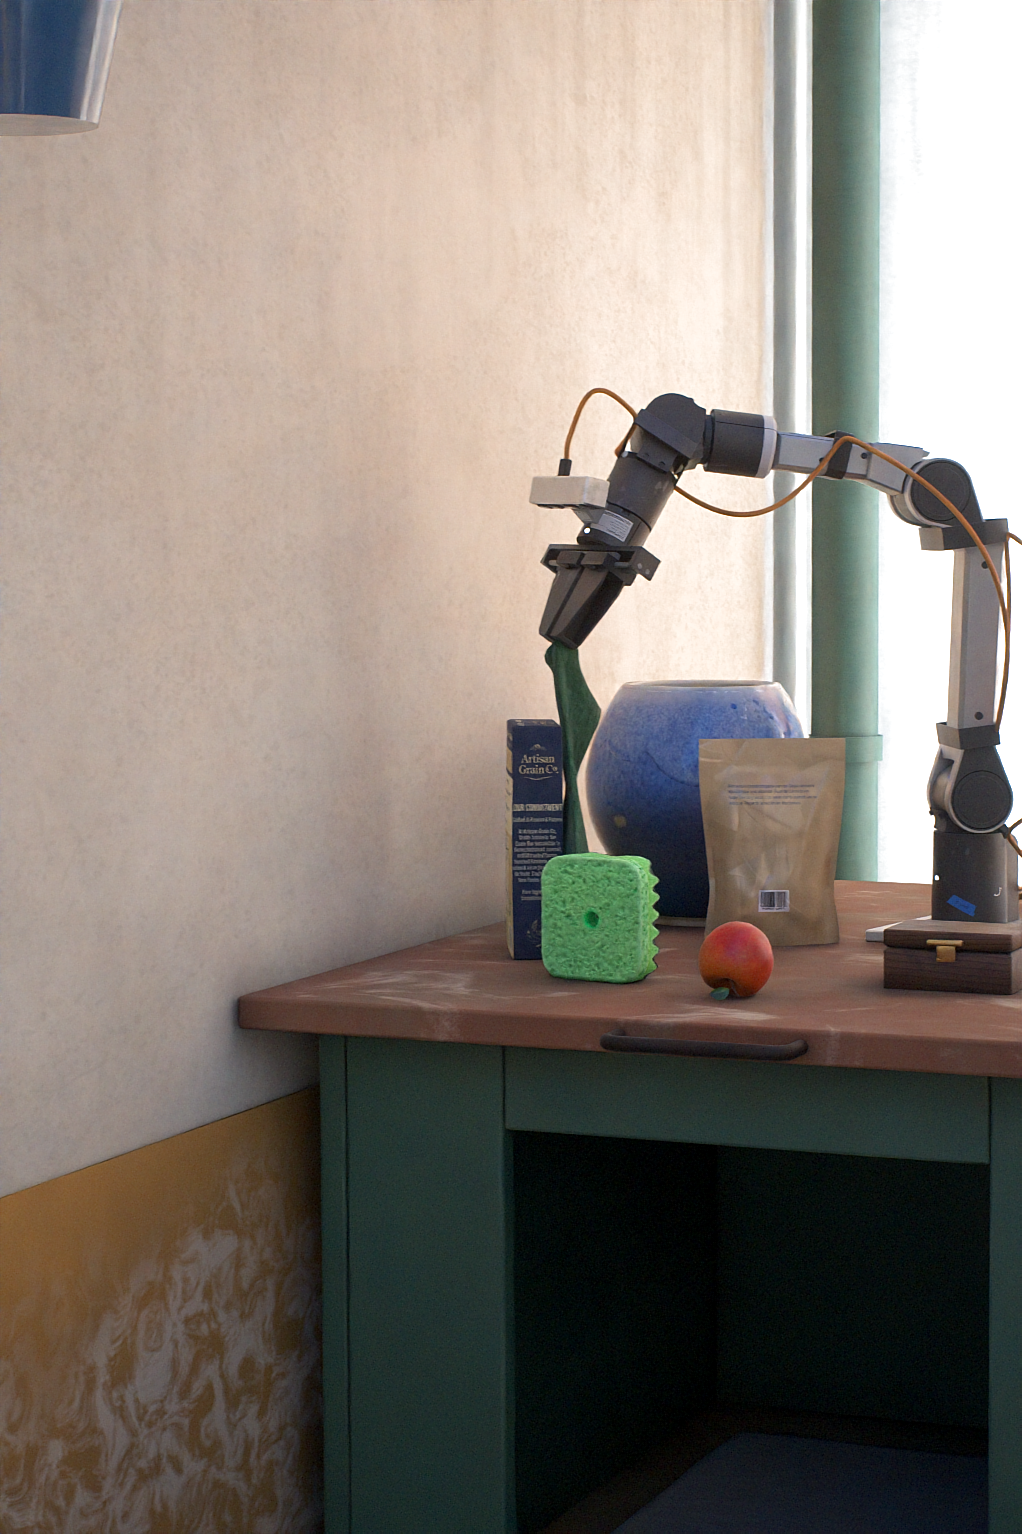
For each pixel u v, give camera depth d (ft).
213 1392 8.699
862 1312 11.549
